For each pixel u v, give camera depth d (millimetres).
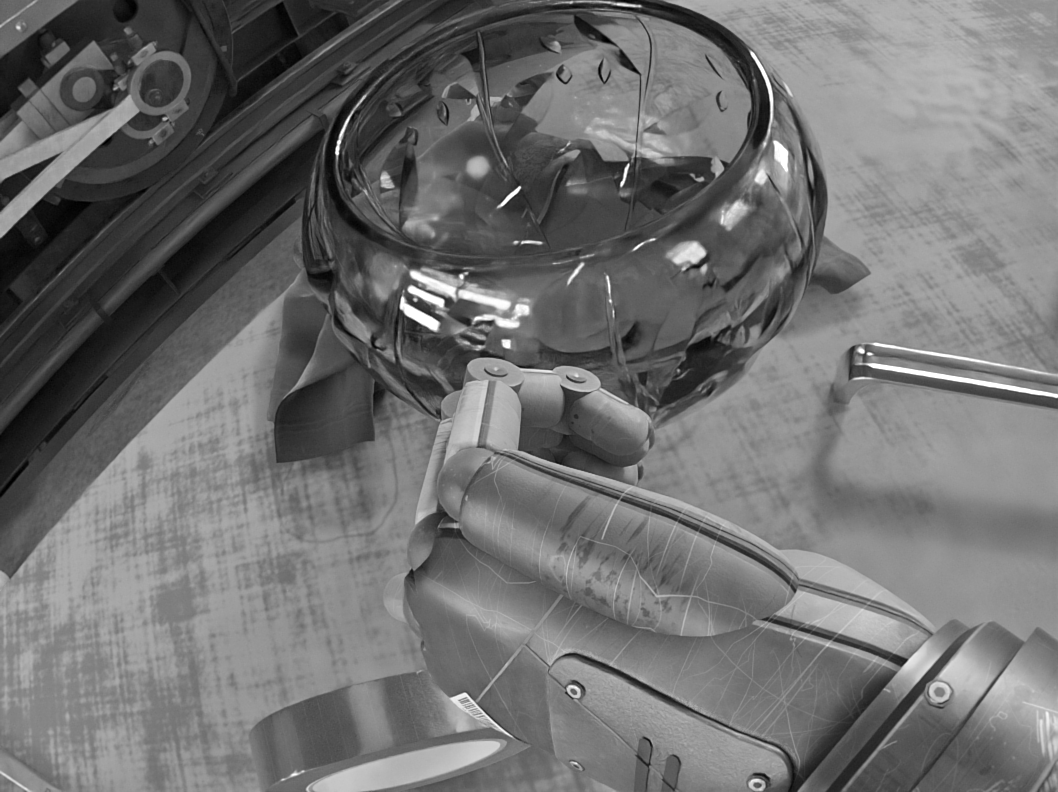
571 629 107
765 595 96
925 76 500
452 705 230
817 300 411
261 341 476
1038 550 311
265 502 410
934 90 490
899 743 75
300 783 232
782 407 381
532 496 109
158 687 361
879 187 448
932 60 512
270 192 2464
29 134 1483
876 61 519
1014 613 299
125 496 432
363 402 413
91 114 1780
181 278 2328
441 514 129
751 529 351
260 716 344
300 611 371
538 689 113
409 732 219
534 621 110
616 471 165
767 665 93
